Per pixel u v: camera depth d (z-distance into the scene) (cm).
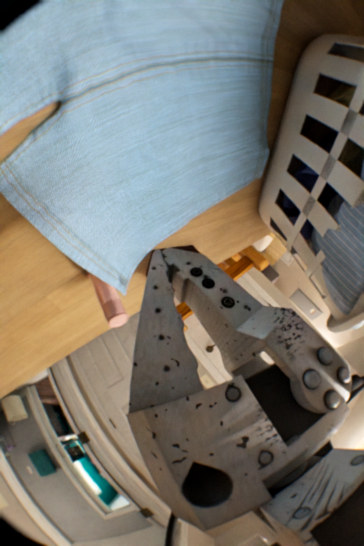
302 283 305.5
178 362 5.1
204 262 8.1
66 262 16.0
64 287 17.6
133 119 10.1
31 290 14.1
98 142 9.7
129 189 15.6
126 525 68.7
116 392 119.8
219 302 6.8
